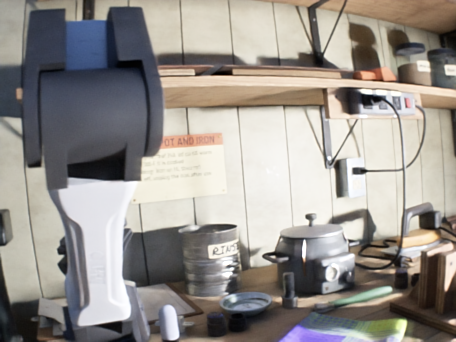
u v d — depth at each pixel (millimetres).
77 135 222
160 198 940
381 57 1189
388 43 1203
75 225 276
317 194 1103
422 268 563
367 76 866
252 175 1030
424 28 1242
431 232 934
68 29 276
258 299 731
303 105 1081
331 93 794
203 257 804
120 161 268
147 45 256
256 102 965
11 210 813
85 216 271
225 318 684
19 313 818
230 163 1007
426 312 545
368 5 1050
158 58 931
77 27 279
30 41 226
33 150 214
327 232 776
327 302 676
